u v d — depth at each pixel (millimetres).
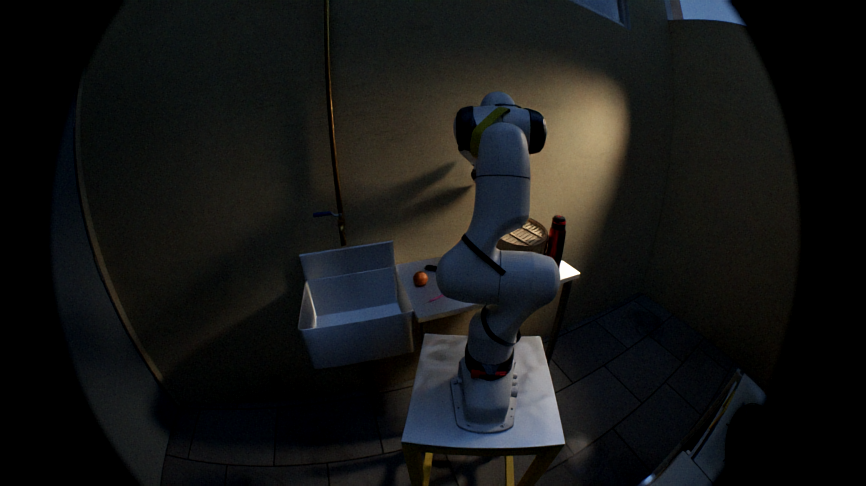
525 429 524
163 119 734
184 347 1069
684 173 1580
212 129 834
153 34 566
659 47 1306
